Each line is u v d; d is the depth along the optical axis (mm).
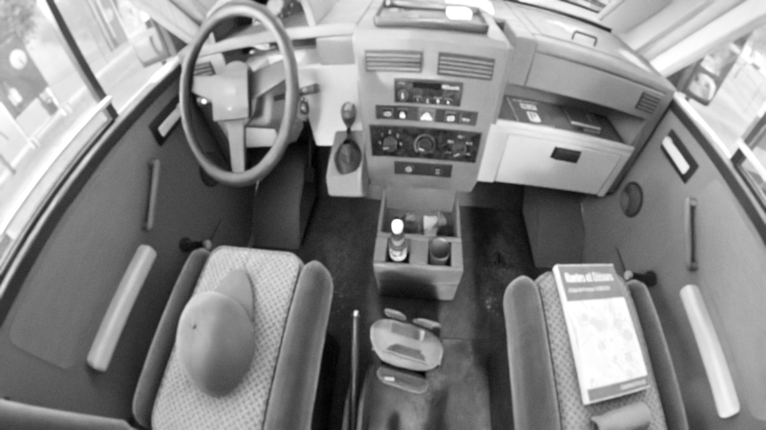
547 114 801
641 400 437
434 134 700
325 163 1308
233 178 539
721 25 383
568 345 514
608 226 936
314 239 1190
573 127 766
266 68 490
